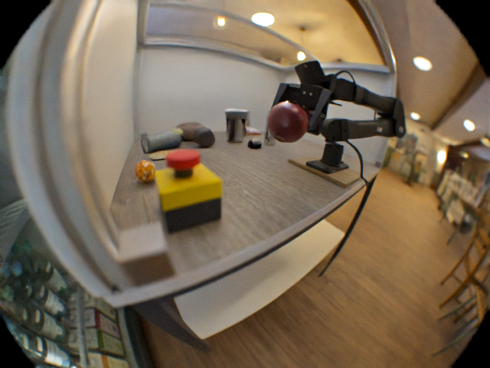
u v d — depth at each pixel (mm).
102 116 164
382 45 239
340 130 348
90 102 108
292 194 267
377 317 513
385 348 297
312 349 456
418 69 836
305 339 515
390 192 2426
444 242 890
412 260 840
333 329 537
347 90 296
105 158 187
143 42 430
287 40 549
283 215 209
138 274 91
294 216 208
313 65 276
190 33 1836
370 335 424
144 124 731
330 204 251
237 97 982
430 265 691
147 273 96
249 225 186
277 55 2921
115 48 145
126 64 296
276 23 1483
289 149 644
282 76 1043
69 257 50
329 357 390
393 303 553
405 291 592
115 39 124
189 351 440
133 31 248
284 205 232
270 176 334
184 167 150
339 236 932
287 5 949
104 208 81
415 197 2396
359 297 687
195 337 260
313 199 256
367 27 703
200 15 1270
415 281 626
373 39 873
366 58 1632
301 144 839
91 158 66
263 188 279
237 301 547
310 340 505
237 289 599
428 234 1133
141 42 431
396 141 4539
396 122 286
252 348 491
